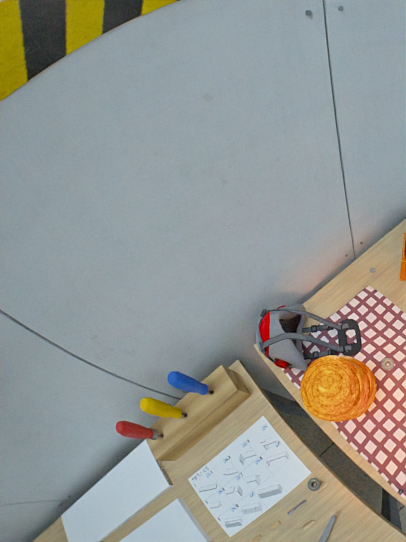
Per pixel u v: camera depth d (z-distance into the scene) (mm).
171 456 374
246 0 215
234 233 420
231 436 450
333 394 388
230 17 217
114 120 186
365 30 366
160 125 236
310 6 277
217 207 367
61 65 100
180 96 236
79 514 200
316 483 396
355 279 698
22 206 123
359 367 439
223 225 393
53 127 125
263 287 551
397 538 337
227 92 280
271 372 783
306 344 588
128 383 352
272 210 460
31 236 143
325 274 718
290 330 604
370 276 703
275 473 411
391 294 671
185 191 311
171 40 185
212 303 456
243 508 354
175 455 385
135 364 355
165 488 332
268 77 310
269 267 534
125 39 143
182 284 381
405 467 429
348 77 409
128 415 372
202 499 348
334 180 541
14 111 79
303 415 980
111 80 158
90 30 105
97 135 177
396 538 337
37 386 172
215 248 403
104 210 224
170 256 339
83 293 233
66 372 225
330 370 410
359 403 374
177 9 165
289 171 440
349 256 763
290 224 515
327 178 522
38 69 81
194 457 406
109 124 183
